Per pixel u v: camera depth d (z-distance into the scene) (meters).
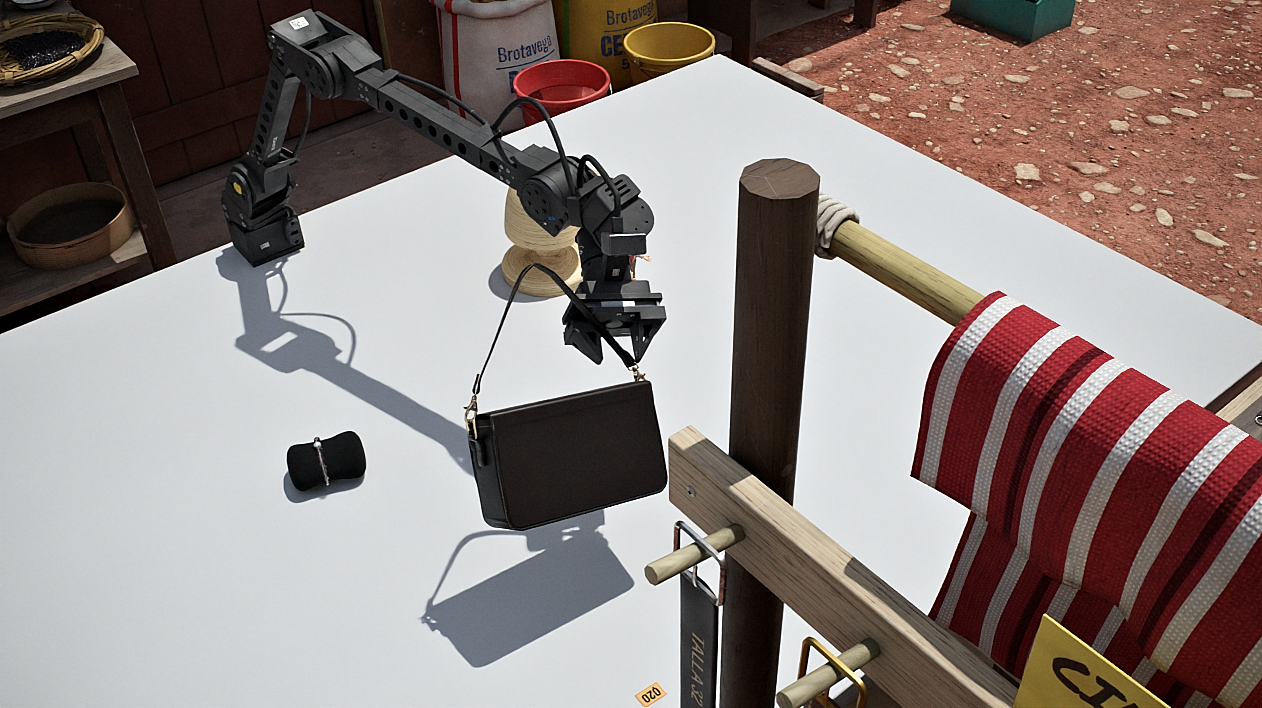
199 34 3.386
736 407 0.706
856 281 1.849
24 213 2.987
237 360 1.741
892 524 1.449
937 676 0.605
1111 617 0.631
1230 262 3.090
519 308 1.820
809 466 1.533
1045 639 0.519
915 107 3.809
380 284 1.881
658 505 1.487
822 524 1.453
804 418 1.605
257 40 3.509
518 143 2.228
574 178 1.367
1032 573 0.664
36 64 2.560
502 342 1.755
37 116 2.543
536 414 1.233
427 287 1.871
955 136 3.661
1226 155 3.523
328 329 1.793
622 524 1.464
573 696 1.270
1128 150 3.566
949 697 0.604
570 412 1.255
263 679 1.297
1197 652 0.519
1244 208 3.292
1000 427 0.574
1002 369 0.556
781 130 2.237
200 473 1.556
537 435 1.232
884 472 1.520
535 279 1.840
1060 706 0.530
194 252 3.266
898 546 1.421
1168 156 3.523
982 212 1.994
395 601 1.379
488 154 1.402
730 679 0.877
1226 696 0.521
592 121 2.287
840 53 4.136
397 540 1.453
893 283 0.614
